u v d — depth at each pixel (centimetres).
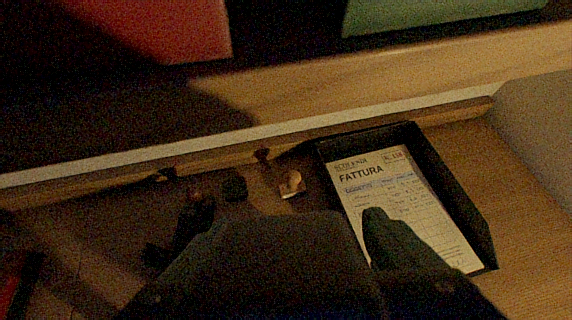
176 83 6.9
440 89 9.8
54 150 7.7
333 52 7.5
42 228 52.6
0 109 6.3
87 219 53.8
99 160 51.9
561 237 51.6
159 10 5.9
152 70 7.1
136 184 56.9
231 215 54.0
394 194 55.8
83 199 56.0
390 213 53.5
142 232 52.1
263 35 7.9
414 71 8.6
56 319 44.1
